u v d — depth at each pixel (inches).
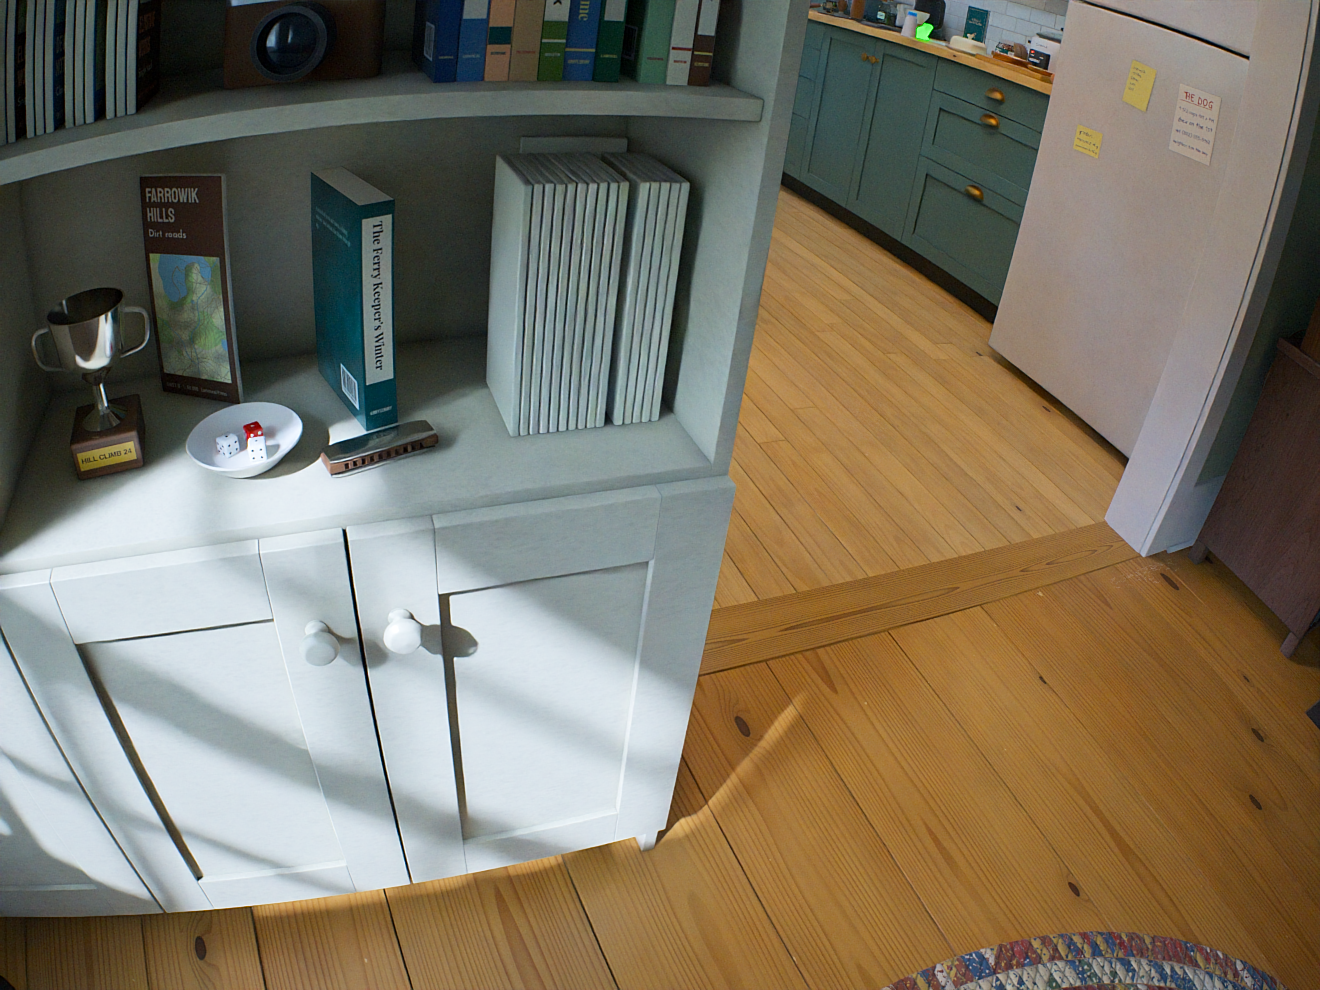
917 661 59.31
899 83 119.16
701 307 29.60
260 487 26.23
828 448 81.29
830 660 58.58
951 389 95.62
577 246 27.10
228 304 27.66
